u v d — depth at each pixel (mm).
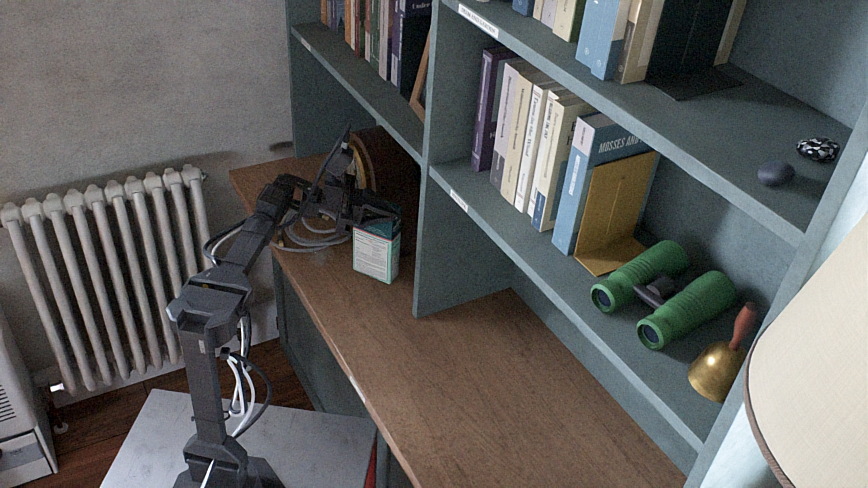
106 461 1967
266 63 1826
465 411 1252
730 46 876
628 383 1248
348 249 1576
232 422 1437
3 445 1767
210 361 1065
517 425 1236
